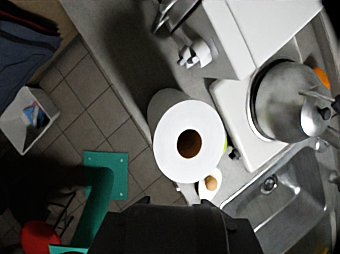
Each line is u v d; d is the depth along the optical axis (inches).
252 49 9.83
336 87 19.47
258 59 9.95
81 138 58.01
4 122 49.09
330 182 23.74
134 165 60.83
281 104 14.85
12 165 59.55
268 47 9.79
